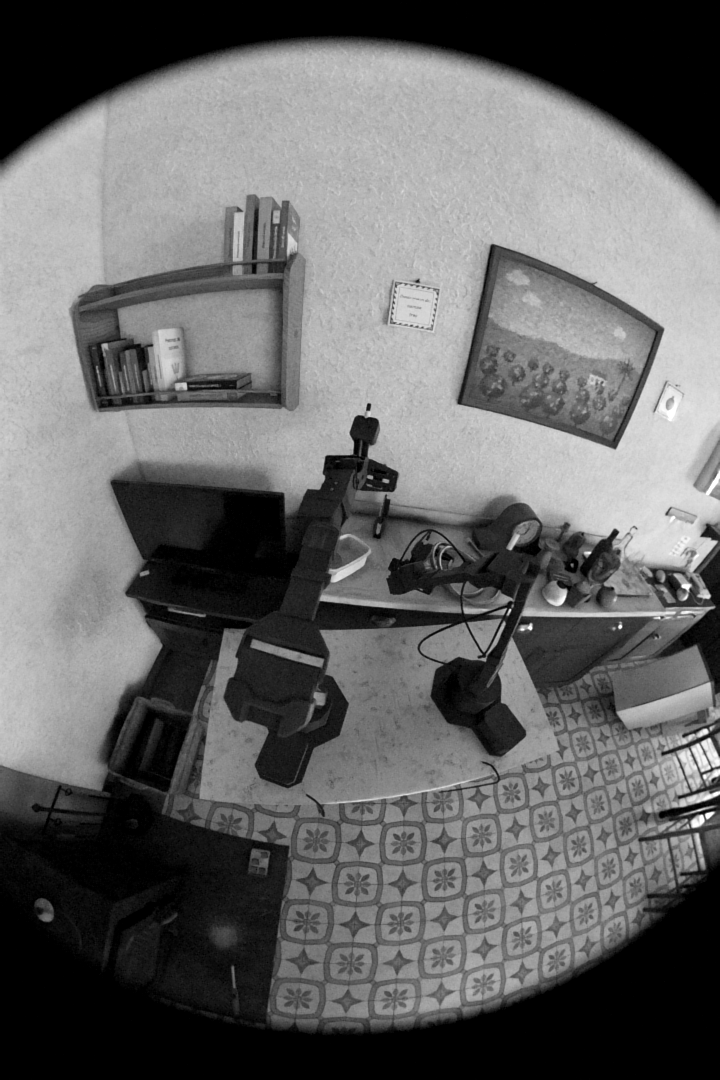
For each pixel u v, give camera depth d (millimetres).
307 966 400
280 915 586
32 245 322
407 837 895
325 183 481
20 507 587
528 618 934
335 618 993
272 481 1185
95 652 942
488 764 519
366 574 962
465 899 627
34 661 629
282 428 1032
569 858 674
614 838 676
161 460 1146
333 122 333
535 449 975
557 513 1148
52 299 482
